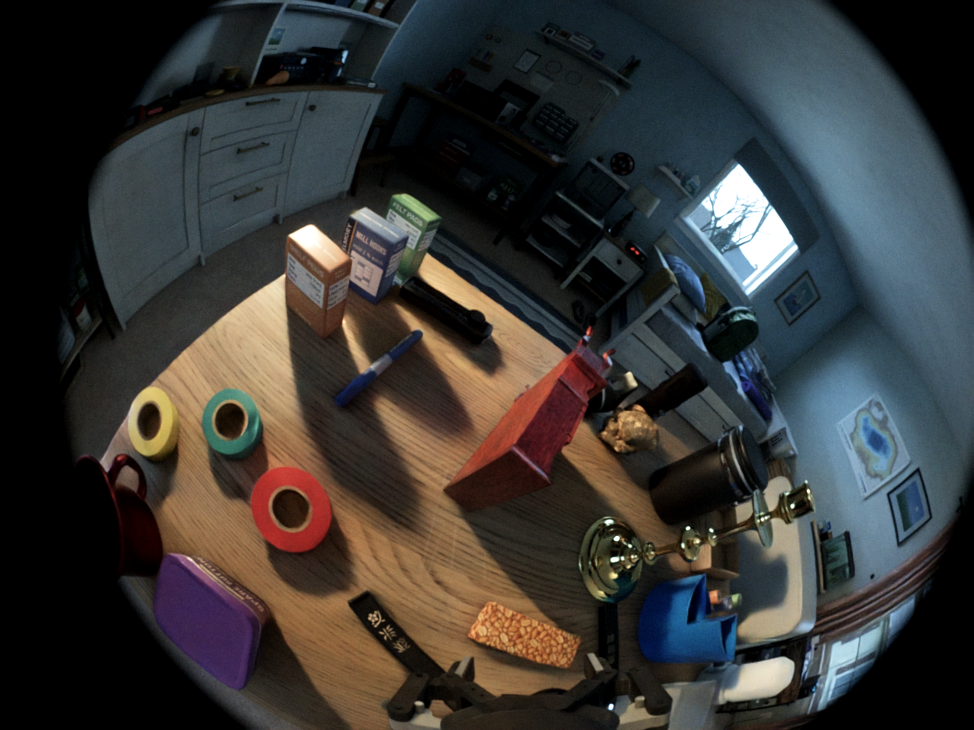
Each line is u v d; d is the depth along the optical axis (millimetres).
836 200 1162
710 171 1862
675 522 375
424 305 365
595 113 1745
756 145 1502
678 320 1896
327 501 173
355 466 218
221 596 54
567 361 264
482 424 324
